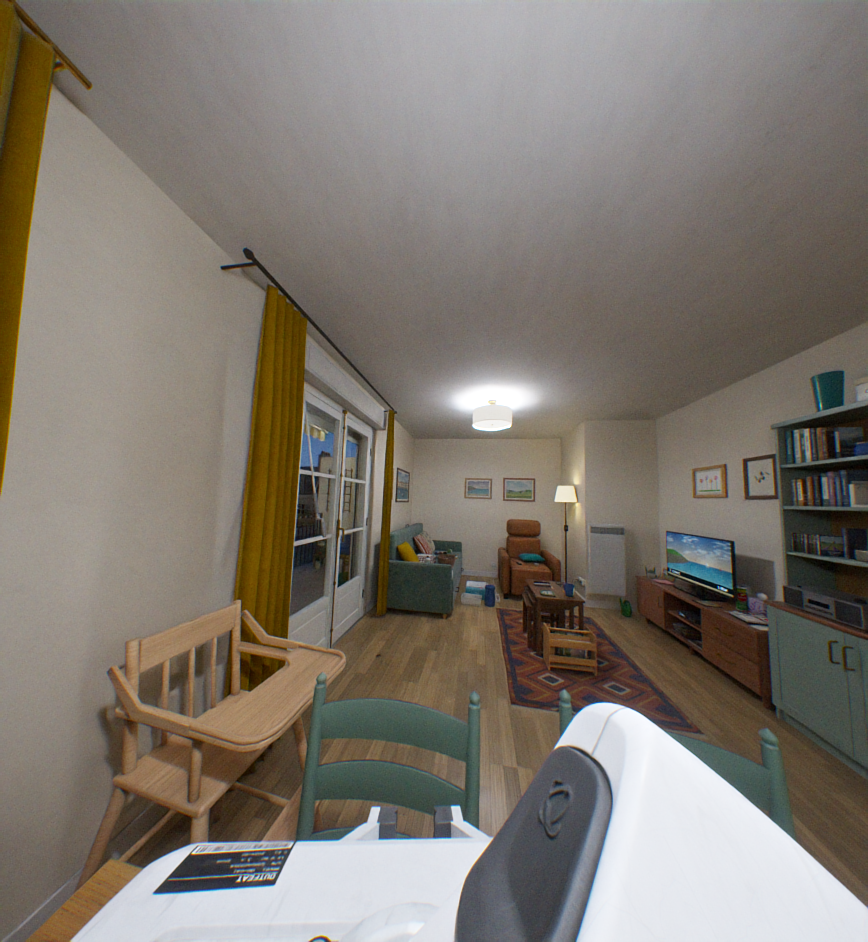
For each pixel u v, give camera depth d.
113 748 0.976
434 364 2.399
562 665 2.204
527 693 1.924
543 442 4.958
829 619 1.555
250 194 1.089
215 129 0.897
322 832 0.576
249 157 0.969
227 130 0.899
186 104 0.842
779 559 2.140
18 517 0.764
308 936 0.080
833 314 1.629
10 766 0.759
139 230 1.018
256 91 0.809
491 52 0.724
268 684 0.846
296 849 0.107
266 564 1.369
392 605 3.195
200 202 1.125
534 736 1.577
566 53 0.721
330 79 0.781
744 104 0.801
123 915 0.082
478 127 0.870
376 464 3.406
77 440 0.872
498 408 2.983
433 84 0.783
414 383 2.807
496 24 0.681
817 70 0.735
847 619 1.477
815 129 0.847
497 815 1.172
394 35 0.703
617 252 1.281
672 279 1.421
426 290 1.555
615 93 0.788
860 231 1.147
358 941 0.065
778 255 1.267
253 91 0.810
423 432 4.835
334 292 1.595
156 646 0.836
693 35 0.687
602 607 3.584
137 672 0.788
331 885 0.092
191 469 1.220
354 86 0.793
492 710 1.762
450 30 0.693
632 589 3.556
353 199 1.093
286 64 0.757
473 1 0.651
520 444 5.022
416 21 0.681
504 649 2.492
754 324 1.740
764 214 1.095
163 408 1.107
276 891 0.090
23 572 0.774
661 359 2.188
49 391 0.814
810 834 1.143
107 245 0.932
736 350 2.029
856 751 1.401
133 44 0.732
